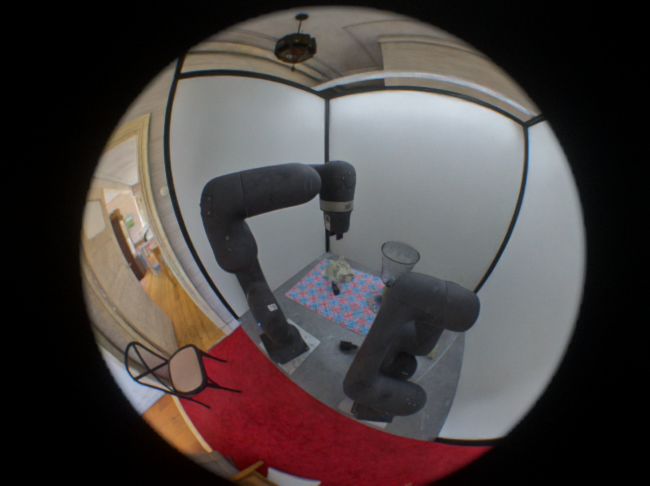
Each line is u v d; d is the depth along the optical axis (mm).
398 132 418
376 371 179
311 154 586
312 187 213
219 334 1119
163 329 696
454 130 275
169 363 362
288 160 505
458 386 238
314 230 830
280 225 613
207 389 560
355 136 528
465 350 355
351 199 285
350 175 252
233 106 211
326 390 333
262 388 764
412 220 591
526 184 143
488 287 395
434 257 598
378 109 393
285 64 431
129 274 412
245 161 365
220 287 443
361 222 761
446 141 325
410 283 193
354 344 456
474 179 330
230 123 245
